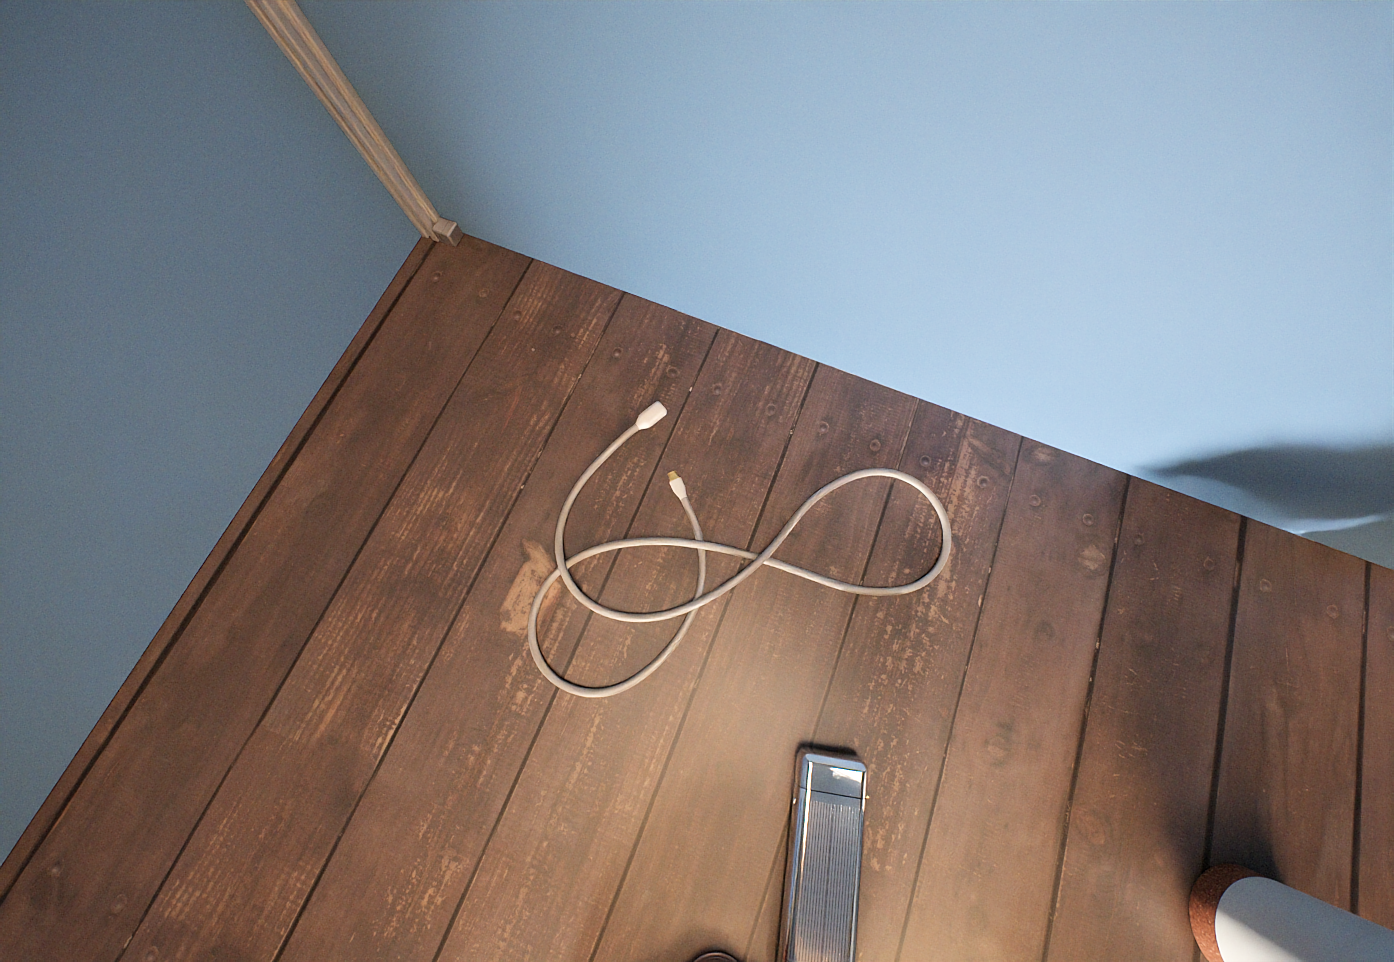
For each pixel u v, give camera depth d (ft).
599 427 1.537
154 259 1.067
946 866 1.236
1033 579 1.426
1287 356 0.950
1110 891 1.226
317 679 1.336
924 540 1.453
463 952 1.180
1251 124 0.660
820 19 0.739
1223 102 0.651
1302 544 1.461
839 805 1.197
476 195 1.486
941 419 1.555
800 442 1.530
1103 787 1.286
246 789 1.265
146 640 1.343
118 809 1.251
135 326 1.078
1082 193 0.822
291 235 1.312
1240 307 0.896
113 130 0.941
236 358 1.296
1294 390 1.013
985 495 1.491
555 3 0.868
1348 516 1.303
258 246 1.248
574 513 1.464
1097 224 0.859
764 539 1.449
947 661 1.365
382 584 1.404
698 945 1.188
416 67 1.122
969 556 1.442
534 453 1.512
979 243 0.981
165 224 1.063
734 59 0.839
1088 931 1.203
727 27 0.798
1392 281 0.766
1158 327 1.000
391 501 1.468
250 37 1.082
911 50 0.731
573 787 1.274
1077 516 1.477
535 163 1.260
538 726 1.311
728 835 1.249
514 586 1.406
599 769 1.286
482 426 1.534
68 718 1.235
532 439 1.524
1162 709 1.338
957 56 0.716
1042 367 1.232
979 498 1.489
